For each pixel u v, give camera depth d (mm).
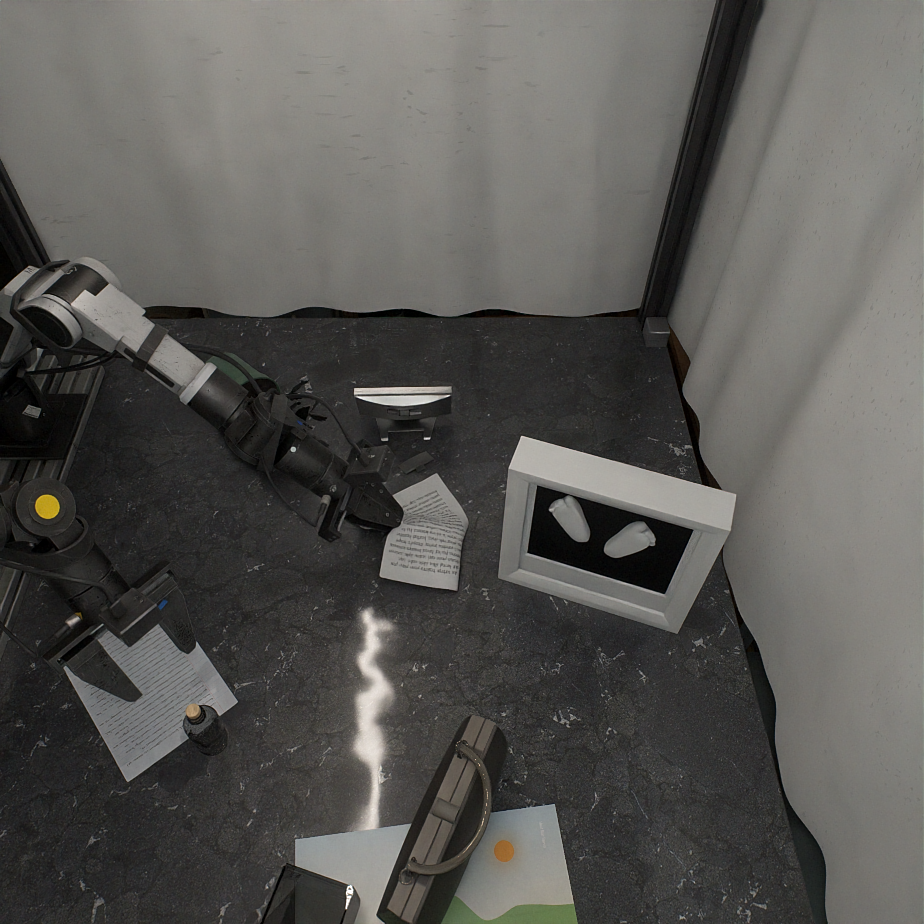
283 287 1378
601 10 1021
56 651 782
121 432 1245
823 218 843
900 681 690
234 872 862
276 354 1356
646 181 1226
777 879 864
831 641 844
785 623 949
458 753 796
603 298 1404
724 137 1131
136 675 998
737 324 1101
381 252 1332
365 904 844
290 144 1177
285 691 988
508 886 856
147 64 1072
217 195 1224
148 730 956
